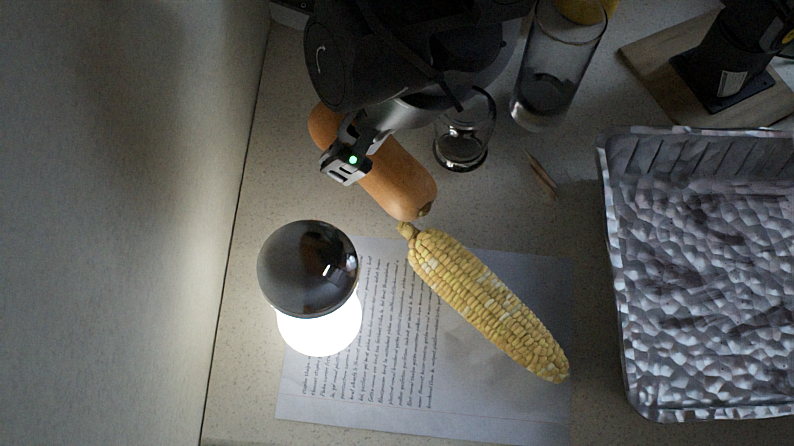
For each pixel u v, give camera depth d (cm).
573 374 61.4
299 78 73.7
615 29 77.6
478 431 59.2
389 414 59.6
